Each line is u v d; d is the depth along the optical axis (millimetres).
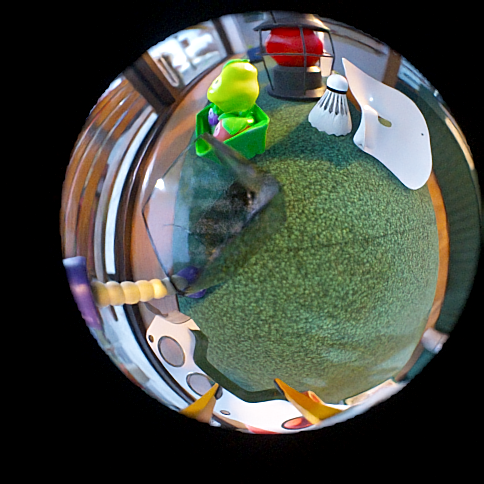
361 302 102
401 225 108
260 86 198
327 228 123
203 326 119
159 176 179
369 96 86
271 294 118
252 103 100
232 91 75
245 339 110
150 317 130
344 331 97
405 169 109
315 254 120
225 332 114
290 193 135
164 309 130
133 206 182
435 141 345
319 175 134
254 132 103
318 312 108
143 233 161
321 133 146
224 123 98
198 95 248
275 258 125
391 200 116
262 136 115
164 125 237
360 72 60
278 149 148
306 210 129
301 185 135
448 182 349
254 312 116
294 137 149
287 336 106
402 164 111
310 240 123
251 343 108
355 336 92
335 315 104
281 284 119
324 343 97
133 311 120
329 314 105
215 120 120
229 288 125
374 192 121
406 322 75
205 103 215
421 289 82
